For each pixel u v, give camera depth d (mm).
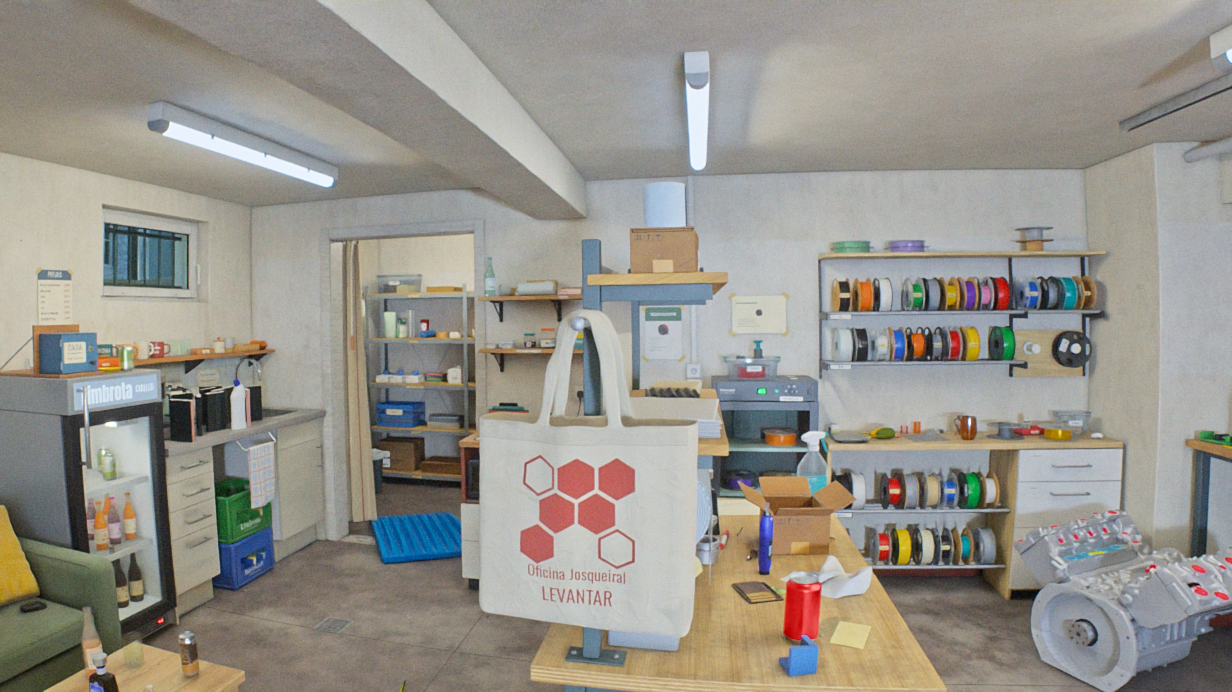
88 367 2719
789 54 1948
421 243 6403
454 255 6313
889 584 3414
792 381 3347
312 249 4527
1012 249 3342
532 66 2110
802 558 1595
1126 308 2874
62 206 3111
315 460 4426
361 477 4730
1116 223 2936
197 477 3312
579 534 1025
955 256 3313
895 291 3534
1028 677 2321
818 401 3659
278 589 3620
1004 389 3363
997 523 3221
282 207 4592
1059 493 2946
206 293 4244
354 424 4700
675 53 1983
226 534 3565
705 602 1377
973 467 3412
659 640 1175
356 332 4747
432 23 1670
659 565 990
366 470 4766
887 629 1175
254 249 4659
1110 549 2496
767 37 1828
